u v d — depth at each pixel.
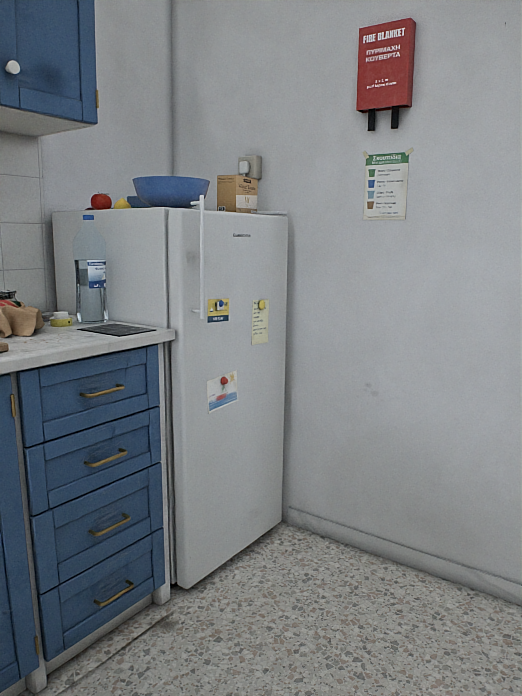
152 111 2.138
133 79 2.041
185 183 1.575
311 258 1.955
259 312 1.823
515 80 1.484
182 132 2.212
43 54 1.401
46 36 1.400
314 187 1.903
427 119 1.641
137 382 1.462
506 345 1.613
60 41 1.435
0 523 1.178
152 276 1.562
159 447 1.554
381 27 1.632
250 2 1.932
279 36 1.887
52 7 1.402
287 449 2.153
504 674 1.413
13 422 1.170
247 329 1.781
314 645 1.523
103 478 1.397
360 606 1.693
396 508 1.913
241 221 1.683
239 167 1.996
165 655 1.476
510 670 1.427
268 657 1.476
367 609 1.679
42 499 1.253
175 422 1.602
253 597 1.732
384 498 1.934
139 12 2.019
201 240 1.485
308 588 1.782
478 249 1.617
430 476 1.819
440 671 1.427
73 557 1.350
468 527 1.769
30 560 1.269
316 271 1.952
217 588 1.775
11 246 1.726
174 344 1.553
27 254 1.775
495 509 1.707
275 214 1.866
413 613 1.660
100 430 1.370
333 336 1.953
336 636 1.560
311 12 1.803
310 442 2.084
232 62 2.018
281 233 1.871
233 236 1.660
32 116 1.446
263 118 1.979
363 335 1.883
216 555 1.799
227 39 2.014
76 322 1.636
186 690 1.358
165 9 2.119
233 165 2.090
